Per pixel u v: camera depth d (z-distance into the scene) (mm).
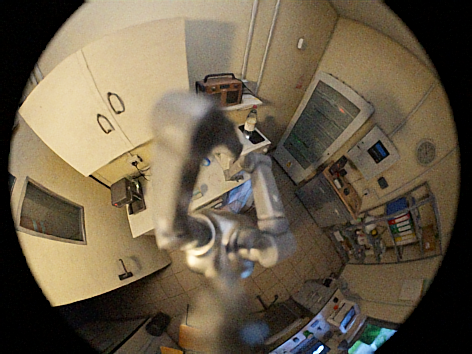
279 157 2216
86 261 213
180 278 1164
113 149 408
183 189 175
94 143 305
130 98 310
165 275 1139
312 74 1087
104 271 295
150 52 220
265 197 366
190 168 161
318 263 1405
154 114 113
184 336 435
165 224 210
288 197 2037
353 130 856
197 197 926
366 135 787
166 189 162
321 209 1571
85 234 309
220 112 131
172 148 123
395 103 365
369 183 999
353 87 746
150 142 825
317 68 995
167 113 108
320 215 1622
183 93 118
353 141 1074
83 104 168
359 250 1054
